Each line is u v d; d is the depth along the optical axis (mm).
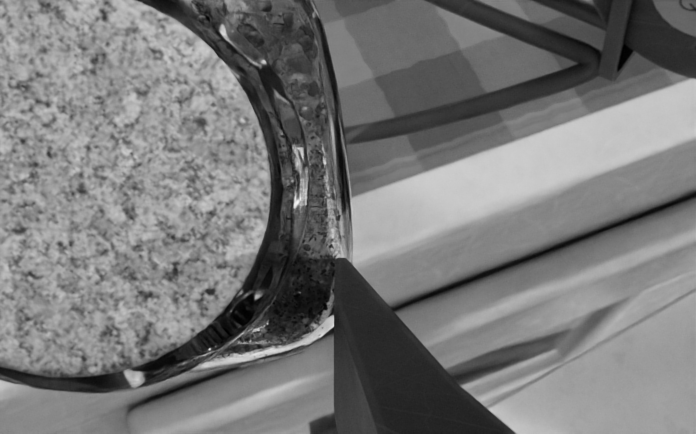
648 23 215
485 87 491
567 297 592
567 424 379
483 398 920
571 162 472
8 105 92
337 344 109
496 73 496
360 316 105
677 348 393
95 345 95
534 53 501
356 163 472
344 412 107
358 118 484
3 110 92
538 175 469
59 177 93
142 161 93
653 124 482
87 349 95
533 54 501
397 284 532
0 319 94
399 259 489
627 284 634
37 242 94
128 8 92
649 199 576
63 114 92
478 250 532
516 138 477
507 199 464
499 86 492
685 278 709
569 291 579
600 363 390
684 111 485
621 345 394
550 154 474
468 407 86
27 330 94
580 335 847
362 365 94
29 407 478
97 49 92
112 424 575
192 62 92
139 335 95
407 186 467
